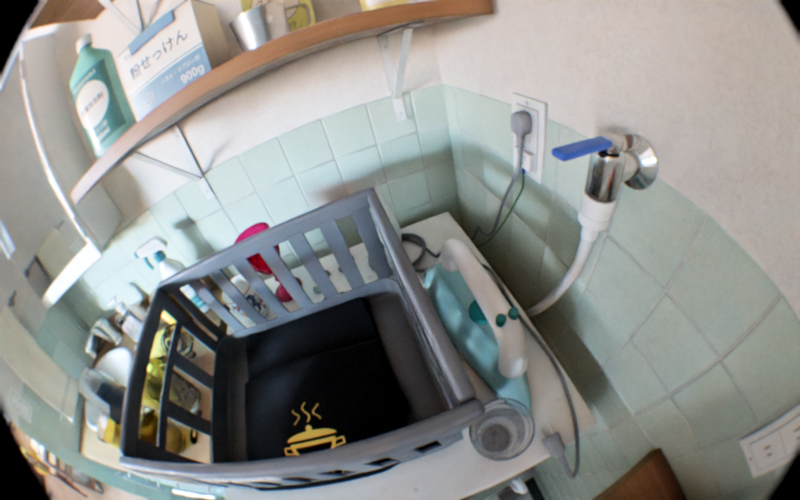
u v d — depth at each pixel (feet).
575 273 0.874
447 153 2.151
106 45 0.624
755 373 0.222
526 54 0.885
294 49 0.768
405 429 0.484
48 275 0.806
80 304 1.510
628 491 0.529
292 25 1.077
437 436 0.476
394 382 1.166
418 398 1.155
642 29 0.376
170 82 0.749
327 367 1.241
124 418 0.479
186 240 1.803
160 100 0.775
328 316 1.507
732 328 0.345
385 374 1.202
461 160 2.039
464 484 0.823
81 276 1.393
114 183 1.242
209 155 1.527
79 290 1.437
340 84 1.582
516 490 1.503
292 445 0.936
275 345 1.413
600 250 0.933
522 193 1.386
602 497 0.574
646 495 0.466
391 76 1.633
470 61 1.306
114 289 1.687
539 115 0.975
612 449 0.983
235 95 1.369
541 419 0.957
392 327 1.483
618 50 0.495
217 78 0.718
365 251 2.026
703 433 0.381
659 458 0.565
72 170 0.805
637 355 0.798
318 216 1.204
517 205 1.486
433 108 1.879
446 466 0.901
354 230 2.326
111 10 0.395
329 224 1.247
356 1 1.252
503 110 1.236
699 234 0.458
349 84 1.601
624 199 0.727
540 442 0.880
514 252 1.728
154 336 0.886
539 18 0.705
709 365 0.426
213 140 1.480
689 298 0.522
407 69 1.648
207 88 0.722
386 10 0.772
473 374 1.206
